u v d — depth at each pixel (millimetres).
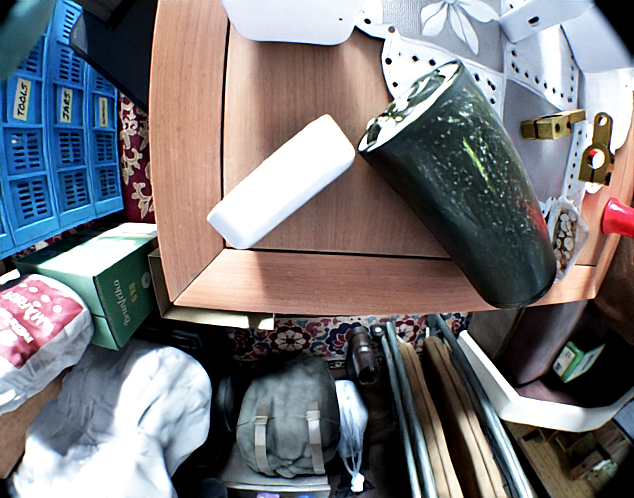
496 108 127
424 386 557
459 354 561
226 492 501
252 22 90
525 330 511
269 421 601
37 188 344
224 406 674
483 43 110
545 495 680
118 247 468
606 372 436
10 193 248
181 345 591
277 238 166
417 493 322
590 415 345
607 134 105
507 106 127
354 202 157
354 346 761
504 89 121
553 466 1264
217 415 671
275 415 604
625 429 365
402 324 837
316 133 78
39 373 209
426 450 377
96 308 365
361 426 734
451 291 188
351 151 86
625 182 145
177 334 577
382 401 1046
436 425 444
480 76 118
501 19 92
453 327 862
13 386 168
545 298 201
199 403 480
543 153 138
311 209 159
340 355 885
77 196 435
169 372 477
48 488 180
